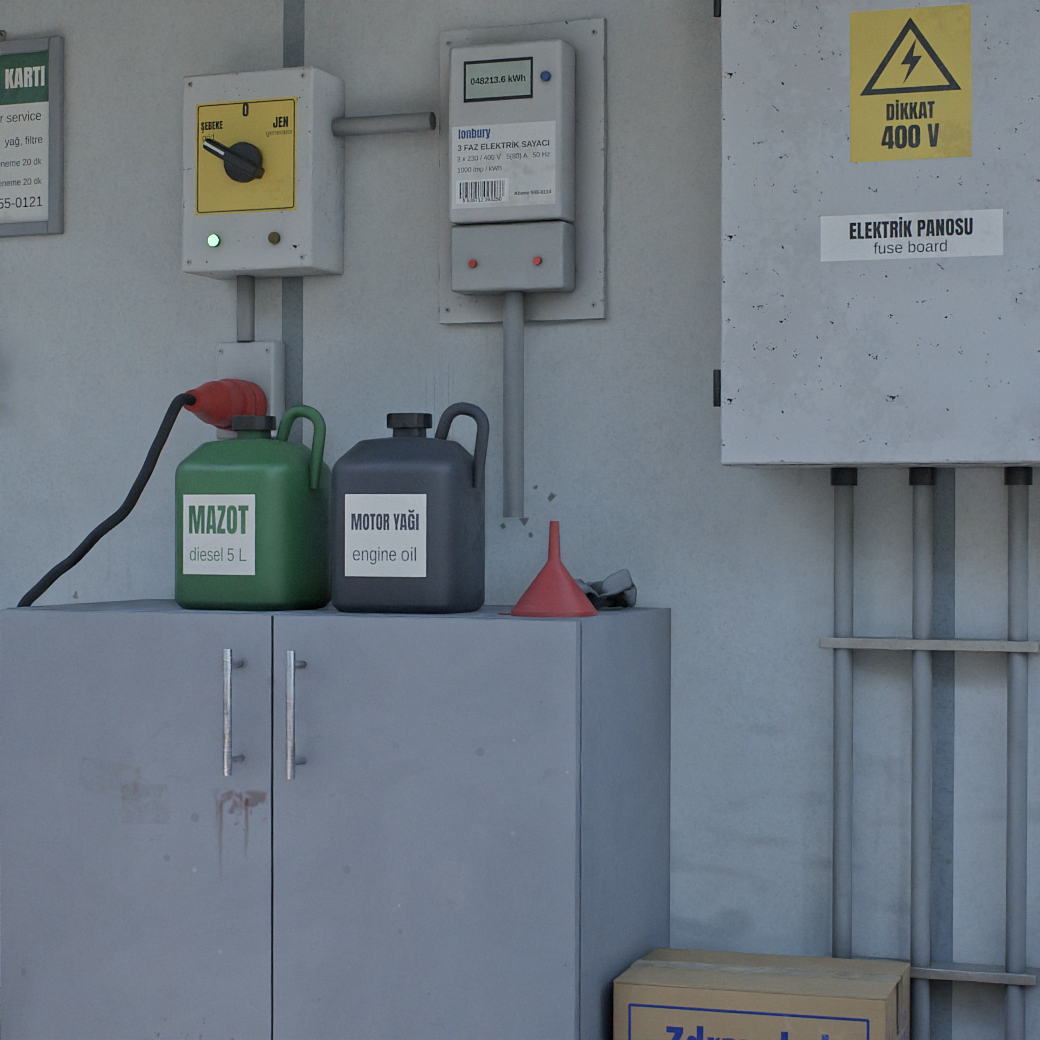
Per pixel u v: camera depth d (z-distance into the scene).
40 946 3.057
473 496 3.005
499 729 2.819
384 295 3.339
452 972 2.841
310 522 3.078
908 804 3.060
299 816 2.918
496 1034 2.820
